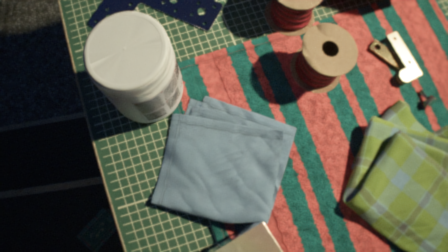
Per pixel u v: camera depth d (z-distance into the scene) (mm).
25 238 767
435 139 422
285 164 442
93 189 803
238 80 478
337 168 444
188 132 453
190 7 511
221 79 478
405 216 407
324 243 416
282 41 495
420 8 514
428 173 410
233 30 504
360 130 458
